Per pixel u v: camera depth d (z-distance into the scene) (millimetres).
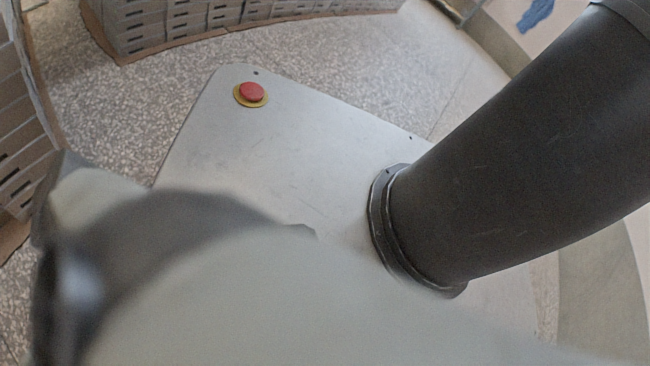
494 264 208
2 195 211
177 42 668
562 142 131
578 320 773
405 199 272
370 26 1412
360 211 301
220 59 719
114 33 505
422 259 258
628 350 424
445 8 3401
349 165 330
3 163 194
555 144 136
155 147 501
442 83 1457
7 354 165
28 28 418
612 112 97
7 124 176
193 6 613
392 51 1341
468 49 2651
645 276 541
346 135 357
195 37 712
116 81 523
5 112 165
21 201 257
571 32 125
